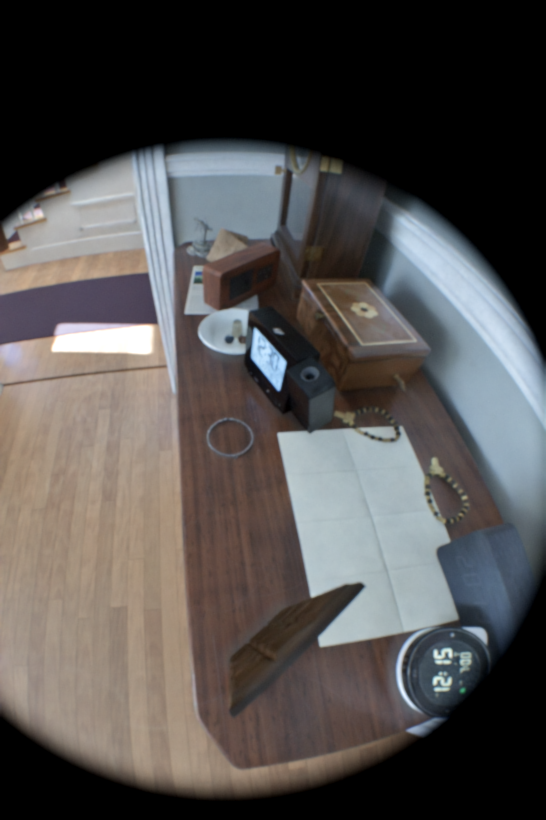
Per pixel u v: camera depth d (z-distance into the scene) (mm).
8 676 818
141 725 777
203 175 675
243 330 457
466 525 304
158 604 954
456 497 321
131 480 1179
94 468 1205
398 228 424
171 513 1112
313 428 344
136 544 1052
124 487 1164
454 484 324
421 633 233
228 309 487
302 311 437
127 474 1193
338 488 325
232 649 248
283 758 204
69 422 1323
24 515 1098
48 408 1365
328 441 356
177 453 1244
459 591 255
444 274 359
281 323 327
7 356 1565
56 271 2064
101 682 832
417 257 405
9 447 1254
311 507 314
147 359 1531
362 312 370
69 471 1197
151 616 935
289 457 345
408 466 340
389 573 279
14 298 1878
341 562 285
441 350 407
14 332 1669
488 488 352
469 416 373
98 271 2032
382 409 384
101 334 1641
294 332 319
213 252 554
